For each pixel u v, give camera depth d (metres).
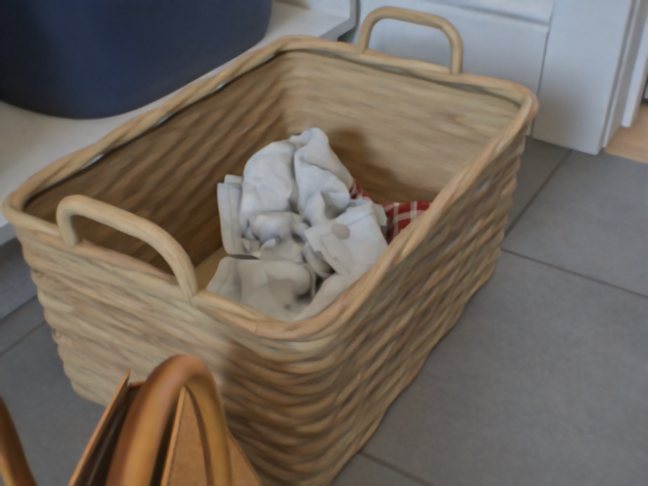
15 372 0.746
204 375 0.297
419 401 0.716
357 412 0.625
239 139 0.863
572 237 0.917
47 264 0.614
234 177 0.800
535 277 0.858
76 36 0.821
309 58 0.892
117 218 0.513
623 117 1.118
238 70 0.823
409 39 1.135
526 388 0.728
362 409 0.638
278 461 0.600
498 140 0.694
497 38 1.064
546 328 0.793
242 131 0.860
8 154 0.835
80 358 0.684
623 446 0.674
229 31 0.991
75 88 0.862
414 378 0.734
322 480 0.614
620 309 0.816
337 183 0.758
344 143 0.922
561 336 0.784
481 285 0.840
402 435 0.684
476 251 0.774
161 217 0.786
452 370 0.747
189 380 0.280
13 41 0.839
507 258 0.885
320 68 0.895
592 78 1.013
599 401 0.715
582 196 0.986
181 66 0.937
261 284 0.669
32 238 0.601
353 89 0.883
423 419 0.699
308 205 0.744
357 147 0.914
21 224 0.596
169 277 0.544
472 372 0.744
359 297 0.526
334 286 0.671
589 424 0.694
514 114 0.790
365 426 0.656
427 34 1.116
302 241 0.742
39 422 0.697
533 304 0.822
